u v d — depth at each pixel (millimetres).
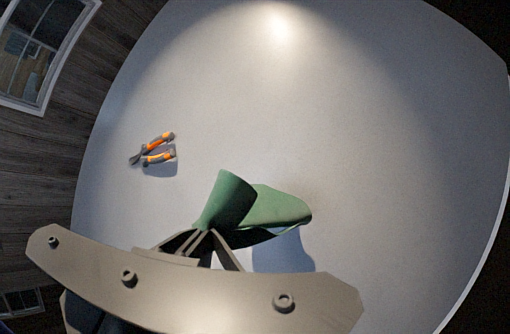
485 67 253
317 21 410
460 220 266
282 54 423
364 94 364
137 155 489
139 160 489
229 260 90
